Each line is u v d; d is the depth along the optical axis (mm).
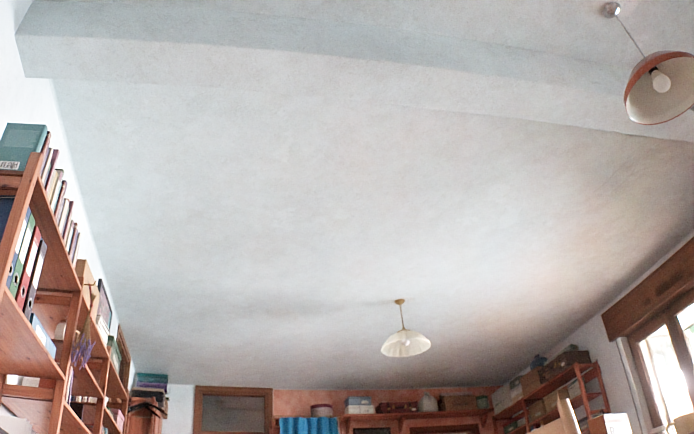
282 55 2319
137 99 2843
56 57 2260
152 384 6087
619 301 4976
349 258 4224
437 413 6611
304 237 3964
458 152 3264
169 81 2410
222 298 4711
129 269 4278
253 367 6145
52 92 2754
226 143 3146
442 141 3182
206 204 3610
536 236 4076
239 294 4656
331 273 4405
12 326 1687
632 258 4463
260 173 3372
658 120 2203
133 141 3102
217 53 2297
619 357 4944
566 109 2604
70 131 3011
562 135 3155
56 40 2187
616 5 2375
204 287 4541
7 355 1910
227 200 3582
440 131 3113
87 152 3160
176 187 3456
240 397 7105
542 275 4609
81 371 2556
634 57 2654
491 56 2526
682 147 3257
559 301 5080
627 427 1515
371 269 4376
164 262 4199
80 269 2545
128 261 4177
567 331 5757
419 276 4504
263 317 5044
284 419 6198
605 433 1479
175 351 5710
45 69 2309
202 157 3236
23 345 1822
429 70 2402
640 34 2529
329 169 3361
